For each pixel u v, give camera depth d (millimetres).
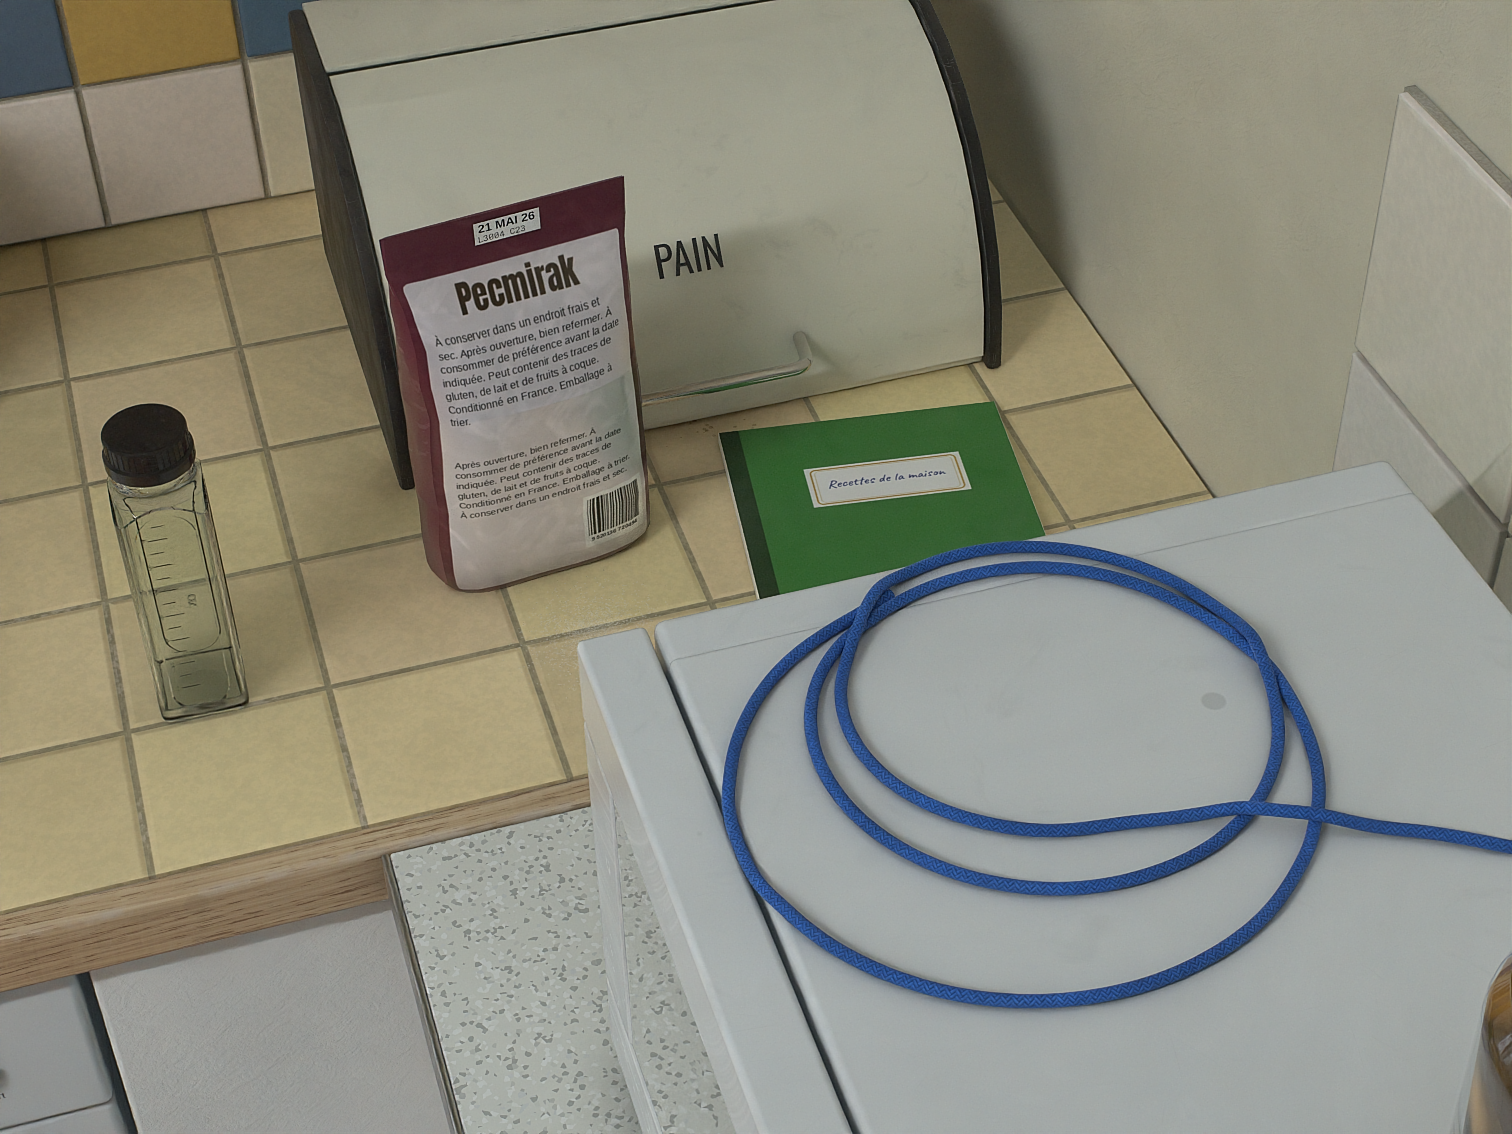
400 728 1323
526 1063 1157
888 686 956
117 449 1215
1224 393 1415
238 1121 1390
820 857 891
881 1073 820
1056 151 1588
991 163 1711
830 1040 831
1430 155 1116
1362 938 859
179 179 1672
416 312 1285
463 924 1221
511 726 1322
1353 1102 808
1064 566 998
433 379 1302
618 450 1372
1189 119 1383
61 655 1369
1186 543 1016
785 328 1491
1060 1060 822
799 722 942
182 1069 1348
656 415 1496
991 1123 804
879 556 1407
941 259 1503
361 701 1338
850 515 1434
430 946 1211
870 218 1487
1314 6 1215
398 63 1579
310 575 1415
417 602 1397
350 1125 1422
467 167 1444
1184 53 1371
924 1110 808
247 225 1683
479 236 1283
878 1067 822
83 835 1269
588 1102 1140
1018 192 1671
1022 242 1652
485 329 1298
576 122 1464
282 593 1404
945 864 881
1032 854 890
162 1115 1367
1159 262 1466
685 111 1476
